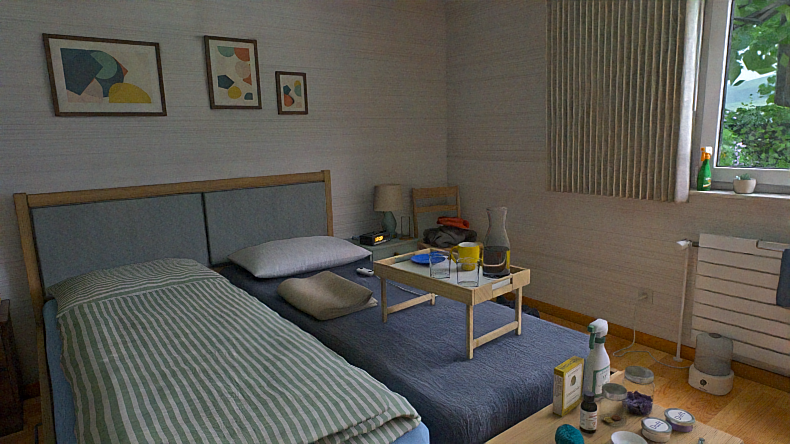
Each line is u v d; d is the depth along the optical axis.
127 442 0.984
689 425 1.271
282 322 1.631
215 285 2.013
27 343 2.391
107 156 2.495
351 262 2.842
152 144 2.615
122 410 1.100
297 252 2.619
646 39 2.481
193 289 1.968
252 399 1.141
